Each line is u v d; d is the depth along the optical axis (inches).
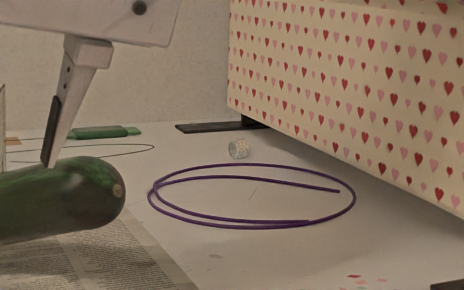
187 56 38.32
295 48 29.30
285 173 29.51
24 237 18.11
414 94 22.53
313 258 21.12
